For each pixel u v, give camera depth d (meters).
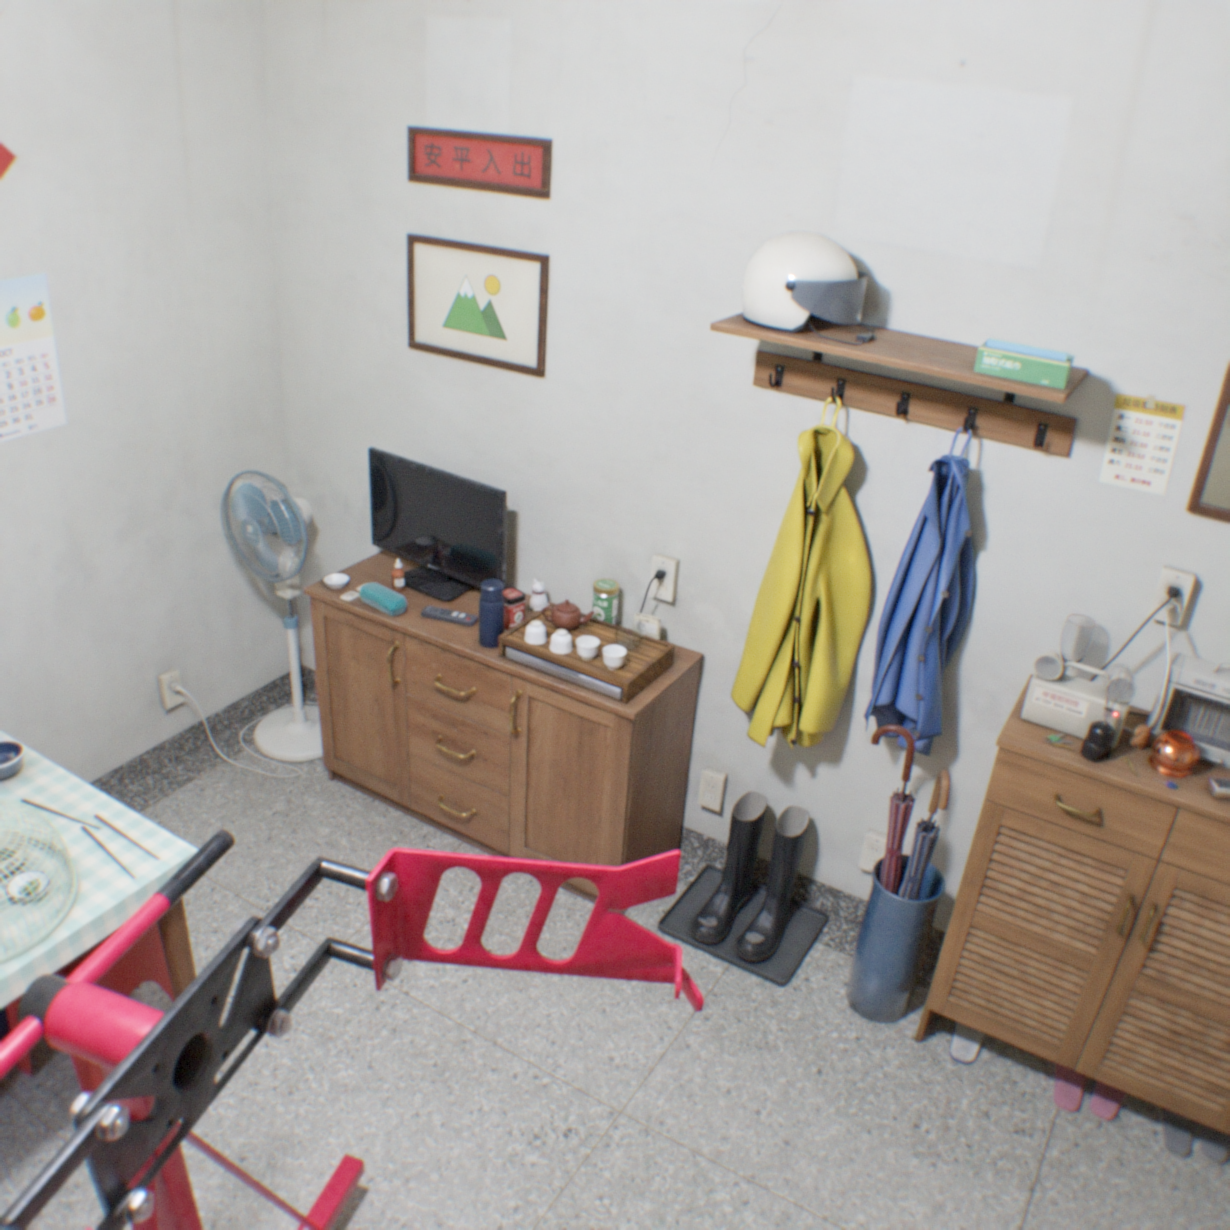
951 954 2.680
